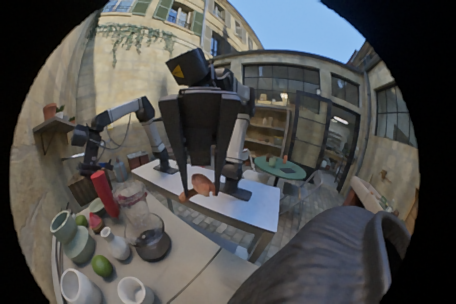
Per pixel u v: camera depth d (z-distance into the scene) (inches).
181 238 13.03
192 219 57.87
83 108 41.48
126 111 13.36
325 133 69.85
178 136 4.82
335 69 32.93
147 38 45.79
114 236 8.28
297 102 73.96
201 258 10.88
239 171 17.48
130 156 88.56
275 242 44.82
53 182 10.30
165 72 87.64
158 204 18.21
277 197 19.80
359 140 47.35
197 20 59.71
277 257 2.27
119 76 53.95
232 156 17.29
